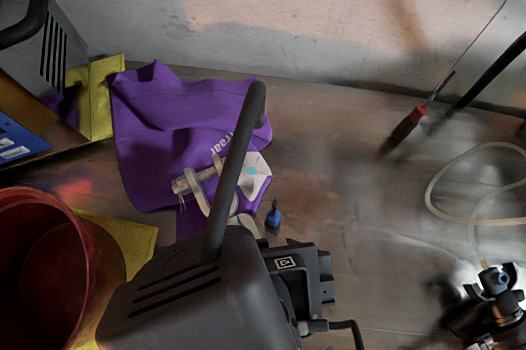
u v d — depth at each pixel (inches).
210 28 14.37
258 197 13.14
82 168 14.14
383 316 11.79
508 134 14.46
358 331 7.44
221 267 3.59
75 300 11.92
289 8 12.49
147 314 3.13
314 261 8.42
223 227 3.90
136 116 14.89
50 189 13.80
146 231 13.01
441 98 16.28
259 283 3.24
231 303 3.09
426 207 13.27
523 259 12.35
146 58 17.44
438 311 11.78
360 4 11.63
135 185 13.43
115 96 15.19
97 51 17.35
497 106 15.77
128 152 14.26
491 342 9.53
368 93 15.30
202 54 16.36
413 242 12.77
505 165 13.89
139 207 13.00
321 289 9.46
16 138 11.65
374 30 12.77
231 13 13.26
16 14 9.42
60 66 12.31
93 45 16.82
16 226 11.30
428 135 14.47
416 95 16.51
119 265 11.69
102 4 13.60
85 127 13.58
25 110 10.42
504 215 13.06
